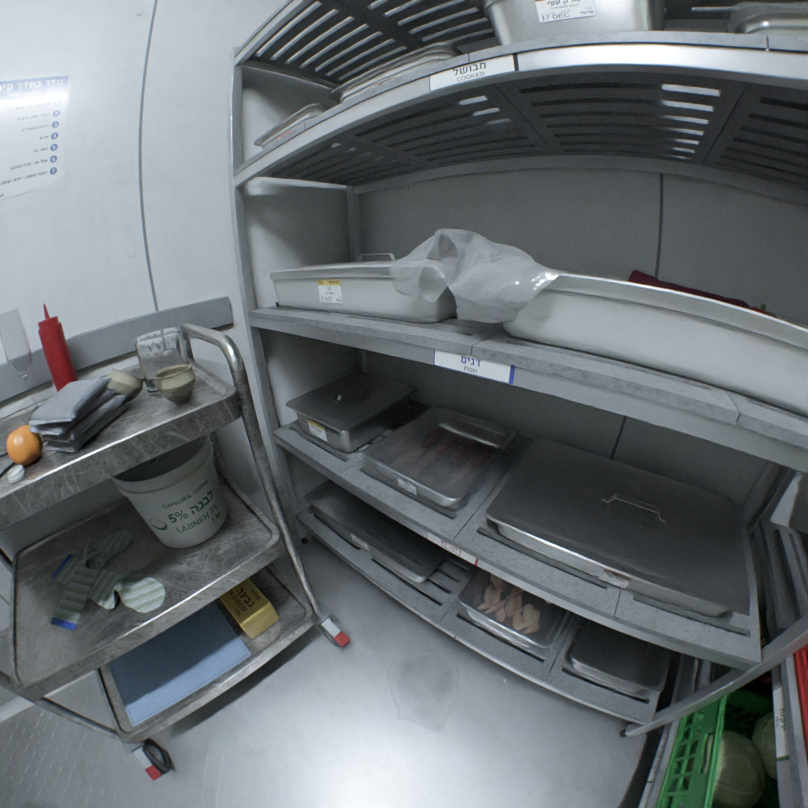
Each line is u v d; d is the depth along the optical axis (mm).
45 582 356
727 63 79
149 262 588
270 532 580
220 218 687
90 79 280
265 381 886
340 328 552
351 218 967
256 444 506
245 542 560
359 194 930
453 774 422
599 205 559
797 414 177
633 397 280
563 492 551
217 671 531
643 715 351
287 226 843
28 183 294
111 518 571
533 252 710
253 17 459
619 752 356
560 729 482
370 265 517
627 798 226
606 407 305
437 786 394
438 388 1076
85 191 410
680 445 599
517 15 201
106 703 343
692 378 272
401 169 735
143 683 441
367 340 521
